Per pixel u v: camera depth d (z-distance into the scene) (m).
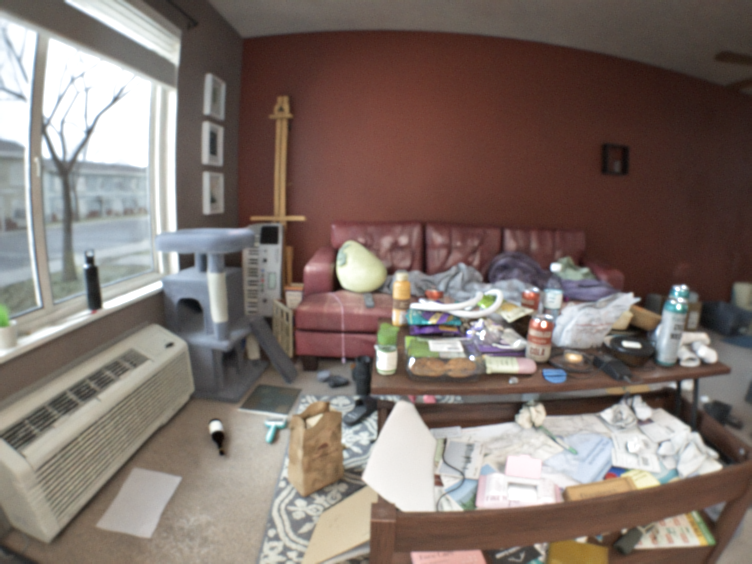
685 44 1.981
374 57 2.627
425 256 2.595
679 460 0.664
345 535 0.840
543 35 2.409
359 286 2.243
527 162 2.731
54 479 0.776
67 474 0.832
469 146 2.731
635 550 0.656
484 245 2.527
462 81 2.634
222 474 1.225
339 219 2.881
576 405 0.979
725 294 2.842
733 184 2.632
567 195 2.762
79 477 0.890
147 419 1.312
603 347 0.968
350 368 2.230
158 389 1.436
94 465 0.962
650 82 2.523
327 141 2.769
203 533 0.933
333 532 0.896
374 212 2.859
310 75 2.672
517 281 2.147
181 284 1.774
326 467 1.203
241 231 1.894
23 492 0.659
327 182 2.830
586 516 0.585
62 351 1.108
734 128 2.525
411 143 2.747
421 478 0.761
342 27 2.541
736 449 0.651
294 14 2.291
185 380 1.653
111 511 0.932
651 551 0.639
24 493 0.661
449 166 2.768
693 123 2.559
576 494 0.639
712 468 0.631
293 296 2.631
